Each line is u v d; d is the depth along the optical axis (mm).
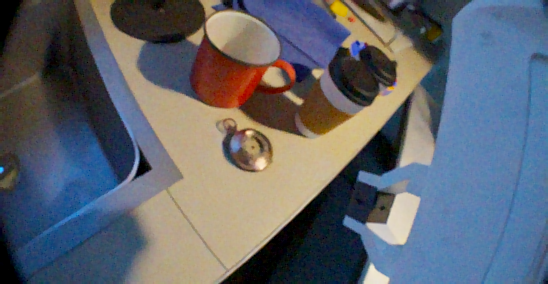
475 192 71
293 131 339
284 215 276
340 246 965
